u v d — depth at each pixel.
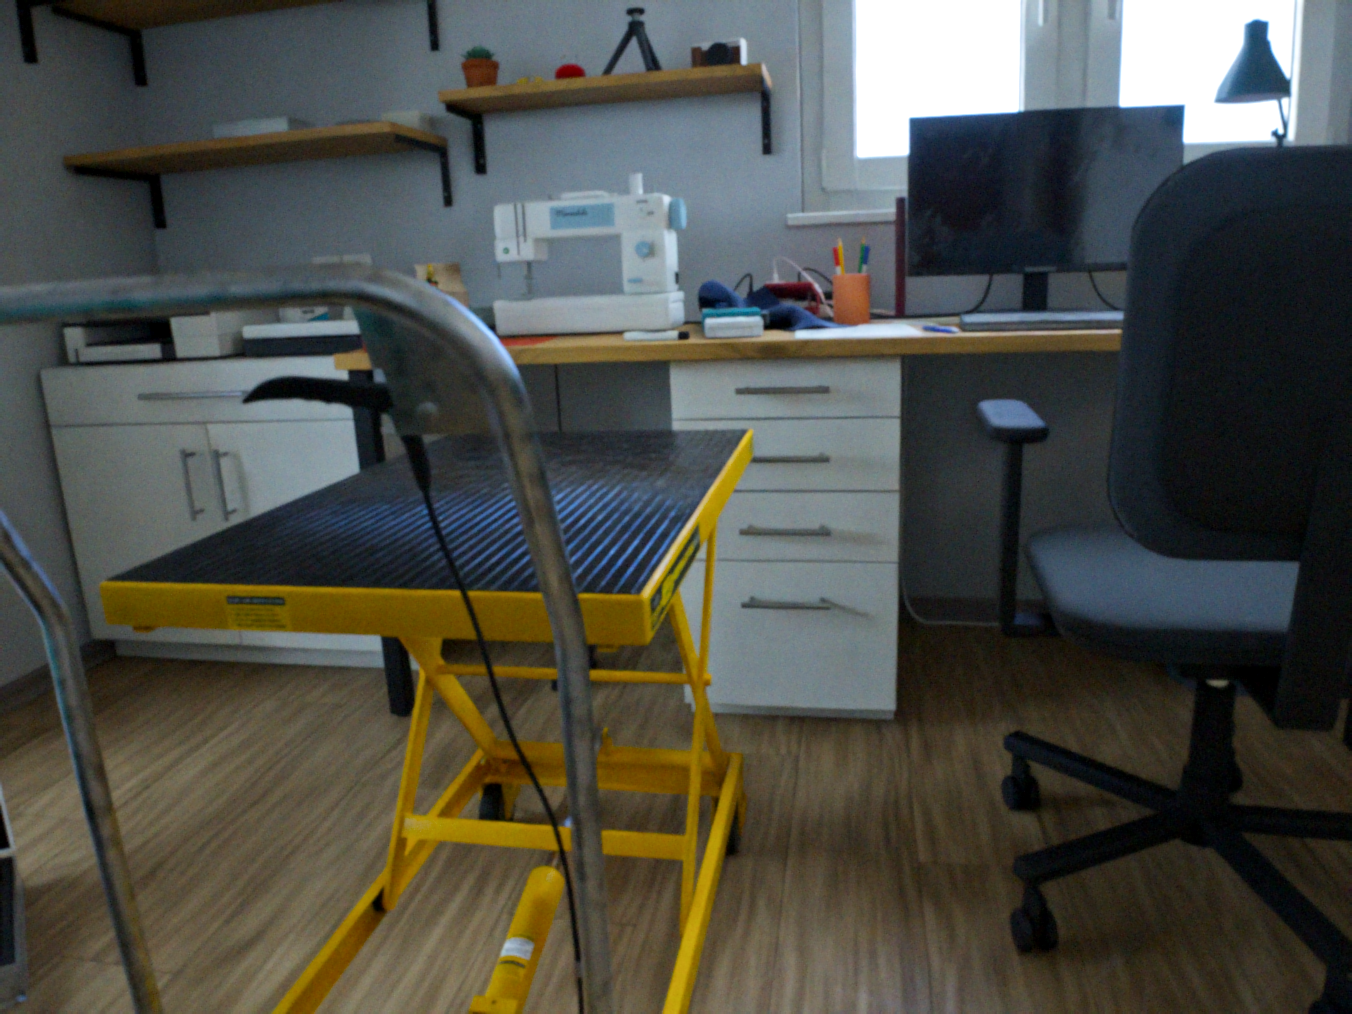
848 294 1.869
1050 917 1.164
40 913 1.318
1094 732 1.725
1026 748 1.462
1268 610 1.035
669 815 1.528
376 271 0.447
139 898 1.351
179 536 2.099
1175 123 1.798
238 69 2.293
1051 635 1.226
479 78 2.065
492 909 1.311
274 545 0.834
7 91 1.978
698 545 0.882
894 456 1.624
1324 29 1.911
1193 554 0.938
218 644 2.230
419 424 0.497
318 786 1.656
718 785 1.405
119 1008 1.133
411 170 2.279
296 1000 0.950
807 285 1.923
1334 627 0.909
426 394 0.484
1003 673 1.996
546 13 2.133
